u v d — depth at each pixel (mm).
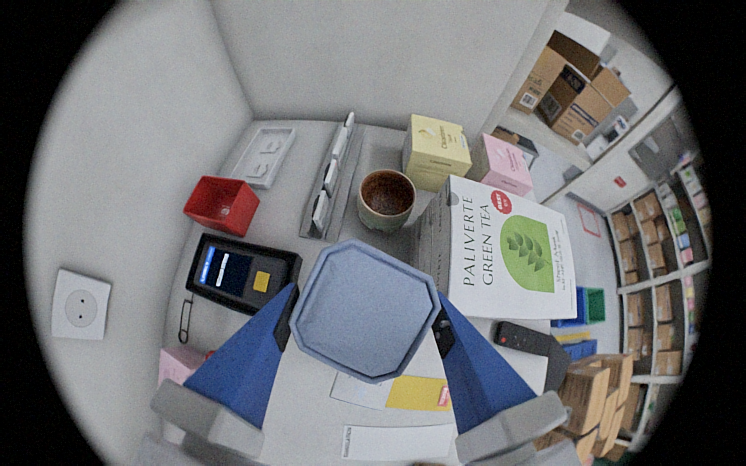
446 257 151
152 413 130
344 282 78
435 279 166
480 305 130
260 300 227
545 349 219
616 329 1001
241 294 227
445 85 274
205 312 235
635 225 1010
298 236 288
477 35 171
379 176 266
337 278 78
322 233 274
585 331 1031
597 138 1509
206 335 222
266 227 290
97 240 97
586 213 1524
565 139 328
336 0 155
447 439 185
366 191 280
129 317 144
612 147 237
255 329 62
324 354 77
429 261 195
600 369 496
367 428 194
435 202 206
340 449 179
